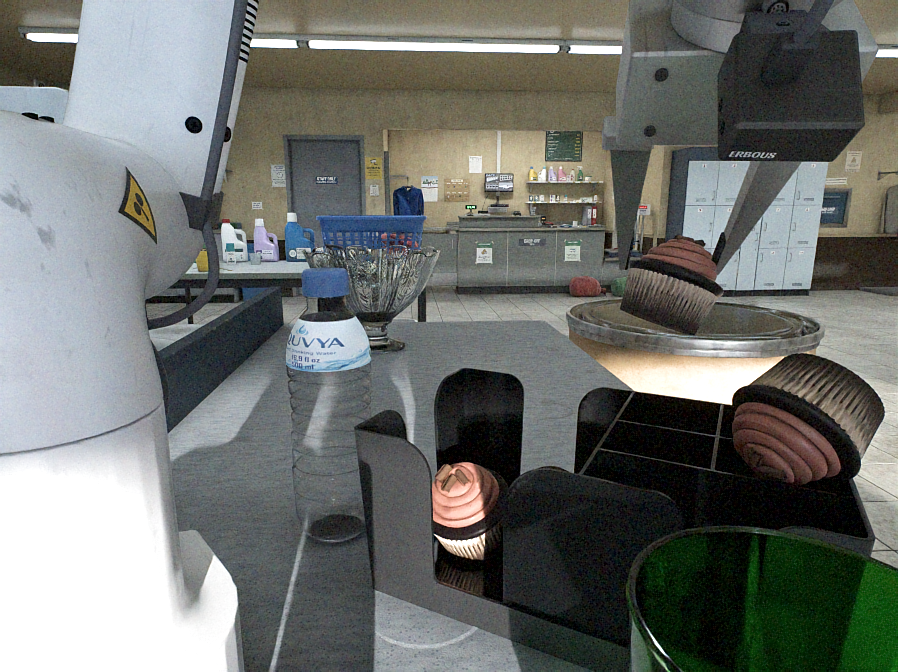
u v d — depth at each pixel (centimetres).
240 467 56.6
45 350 18.2
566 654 32.2
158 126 28.3
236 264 321.1
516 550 32.5
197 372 75.0
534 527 31.5
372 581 38.4
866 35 25.9
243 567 40.8
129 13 27.4
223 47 29.0
